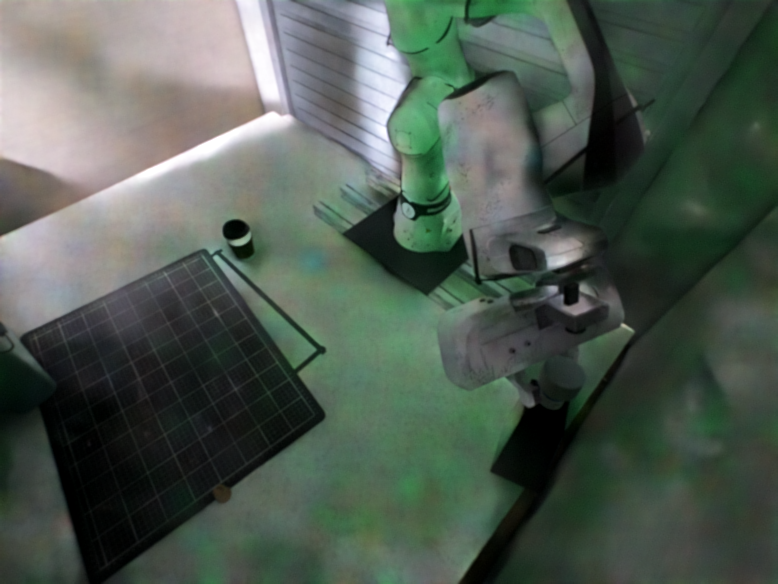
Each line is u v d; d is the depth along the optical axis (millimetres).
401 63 1676
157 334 899
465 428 772
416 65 726
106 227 1110
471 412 791
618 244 1534
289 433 765
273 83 2476
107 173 2231
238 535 668
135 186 1216
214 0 2153
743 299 845
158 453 745
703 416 637
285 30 2057
